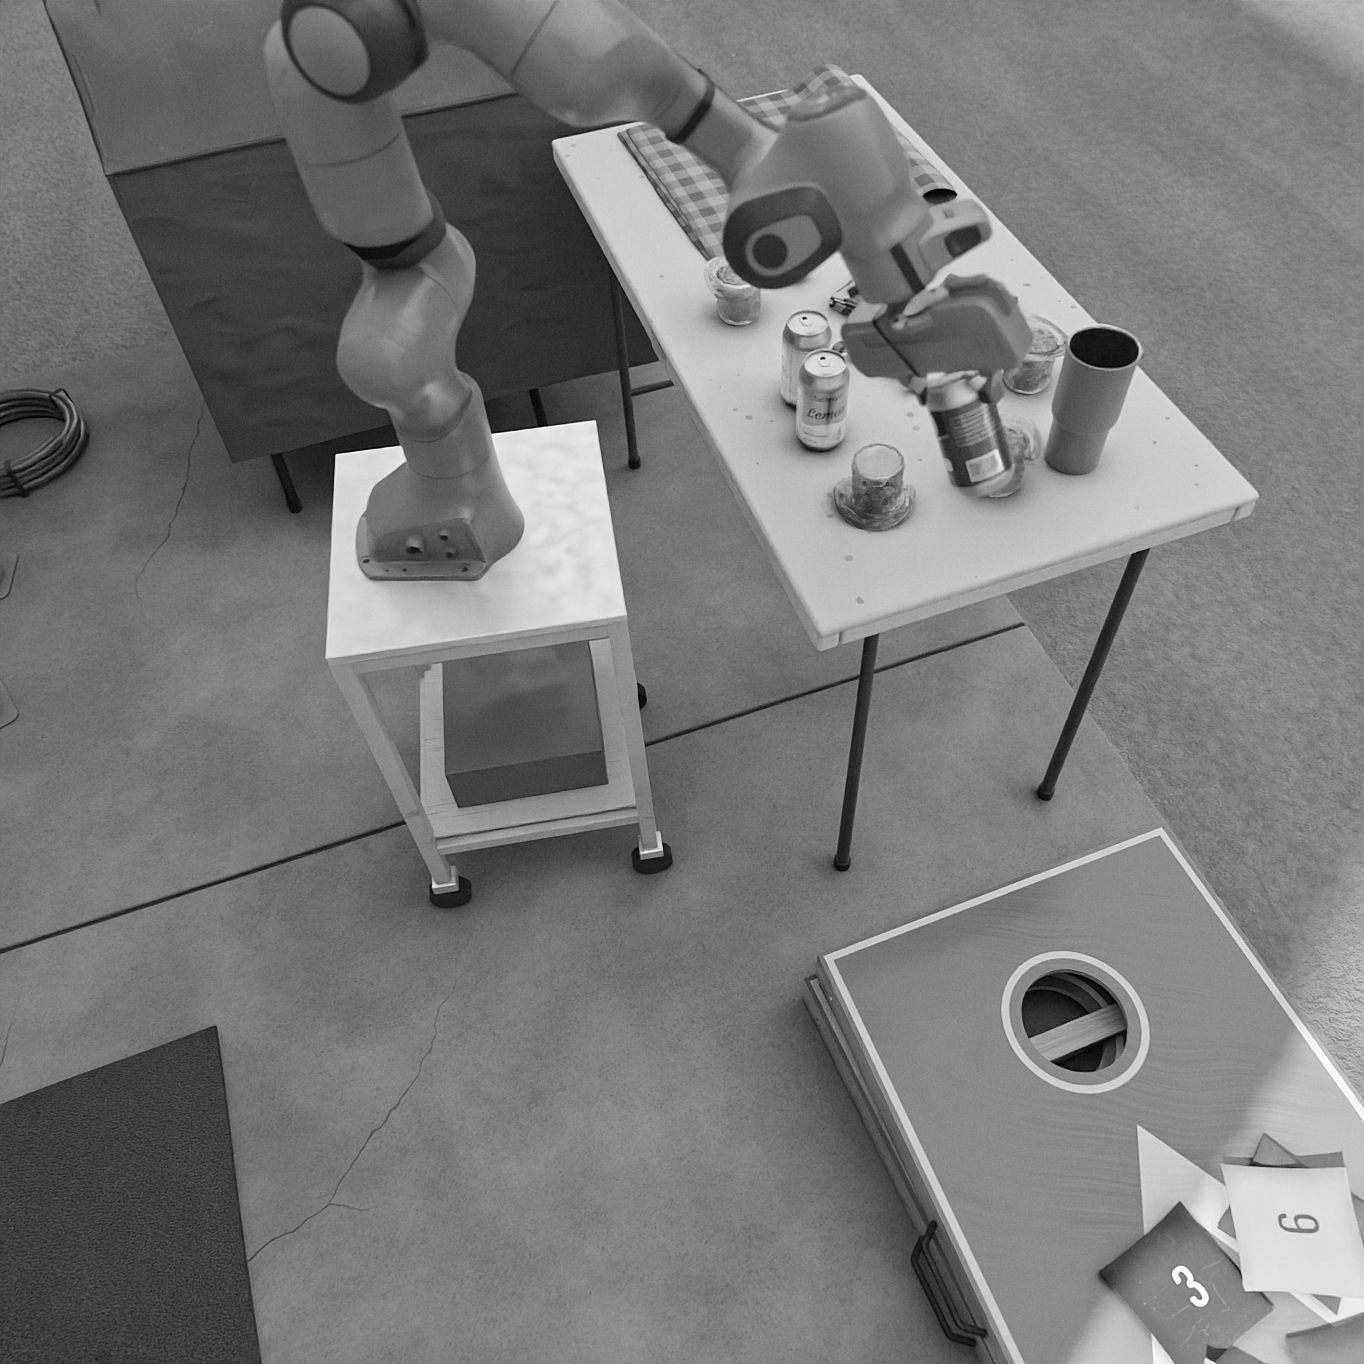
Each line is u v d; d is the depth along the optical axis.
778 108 2.040
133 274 3.258
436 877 1.844
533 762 1.731
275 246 2.037
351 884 1.970
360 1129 1.719
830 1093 1.725
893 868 1.949
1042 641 2.330
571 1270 1.592
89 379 2.854
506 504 1.454
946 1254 1.506
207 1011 1.841
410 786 1.647
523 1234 1.622
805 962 1.852
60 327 3.115
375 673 2.251
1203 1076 1.572
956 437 1.136
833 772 2.071
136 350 2.920
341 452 2.653
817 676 2.206
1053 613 2.374
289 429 2.281
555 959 1.872
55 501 2.587
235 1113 1.740
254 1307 1.578
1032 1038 1.662
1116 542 1.393
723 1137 1.692
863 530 1.414
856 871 1.948
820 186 0.983
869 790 2.045
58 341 3.076
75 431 2.639
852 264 1.036
